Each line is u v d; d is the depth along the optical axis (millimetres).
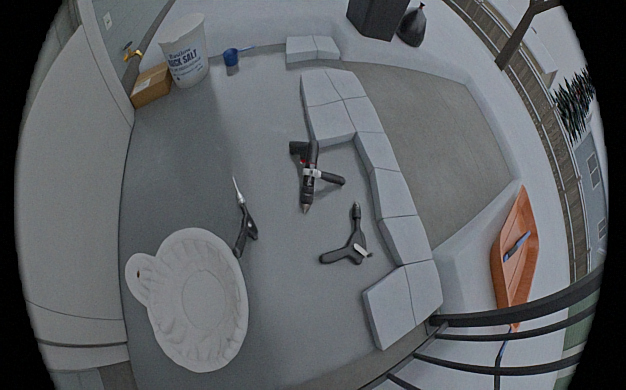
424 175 822
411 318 546
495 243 596
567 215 1757
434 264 616
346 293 596
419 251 622
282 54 949
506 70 3670
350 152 782
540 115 2637
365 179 750
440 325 528
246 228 555
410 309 558
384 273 637
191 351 382
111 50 368
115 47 394
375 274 631
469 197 851
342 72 887
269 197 661
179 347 370
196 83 783
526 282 547
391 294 570
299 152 674
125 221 519
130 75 594
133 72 620
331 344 533
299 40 933
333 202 694
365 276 624
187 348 382
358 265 633
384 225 649
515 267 636
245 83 829
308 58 950
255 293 551
